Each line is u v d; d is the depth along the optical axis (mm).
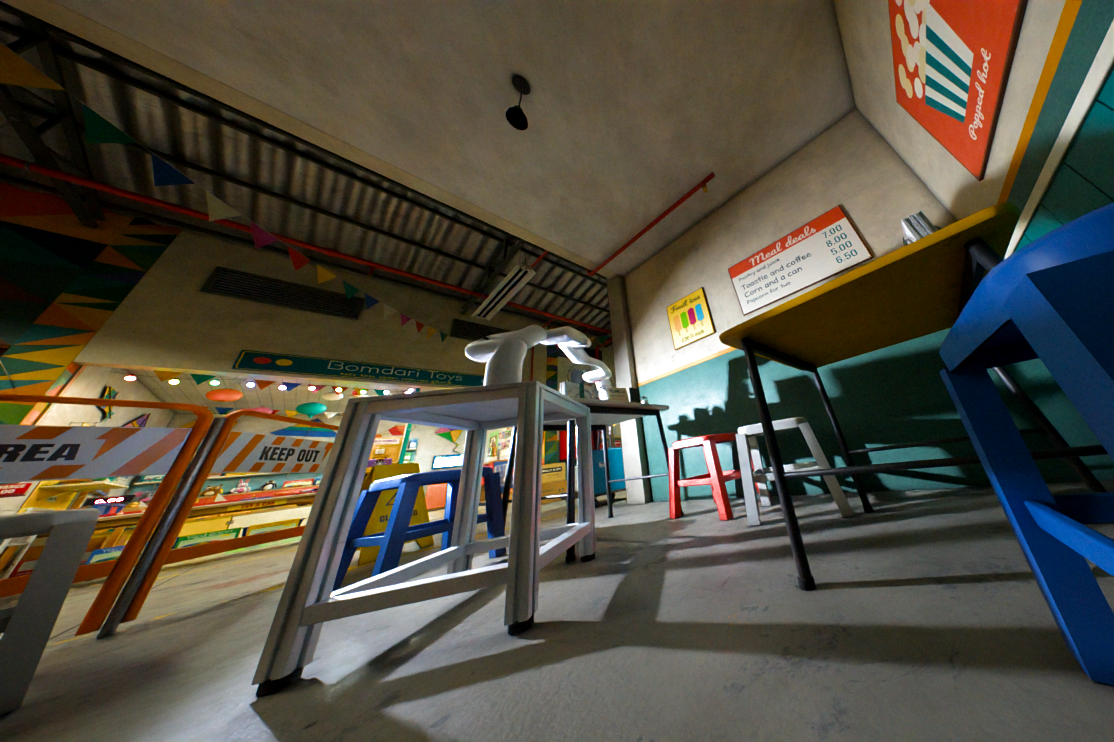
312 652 480
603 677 361
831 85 1540
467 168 1668
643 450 2084
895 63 1022
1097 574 416
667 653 388
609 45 1271
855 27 1180
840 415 1347
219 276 3002
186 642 695
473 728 314
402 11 1100
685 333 2095
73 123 2176
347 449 592
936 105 930
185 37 1084
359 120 1391
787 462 1450
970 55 702
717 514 1223
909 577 486
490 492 1144
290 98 1283
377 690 404
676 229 2343
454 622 580
